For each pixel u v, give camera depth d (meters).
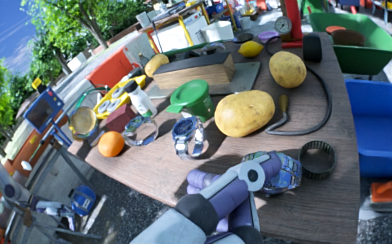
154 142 0.384
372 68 0.755
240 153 0.286
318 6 2.567
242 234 0.079
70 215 0.447
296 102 0.315
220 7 2.673
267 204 0.215
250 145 0.289
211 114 0.369
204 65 0.410
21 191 0.339
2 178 0.265
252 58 0.488
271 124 0.302
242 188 0.093
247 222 0.087
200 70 0.424
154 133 0.392
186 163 0.312
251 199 0.108
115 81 1.987
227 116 0.263
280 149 0.263
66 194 1.390
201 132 0.332
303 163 0.233
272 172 0.108
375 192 0.345
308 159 0.233
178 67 0.456
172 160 0.329
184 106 0.326
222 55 0.411
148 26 1.893
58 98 0.774
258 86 0.388
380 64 0.692
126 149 0.407
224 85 0.423
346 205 0.169
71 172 1.491
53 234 1.169
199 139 0.331
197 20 2.049
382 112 0.482
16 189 0.304
